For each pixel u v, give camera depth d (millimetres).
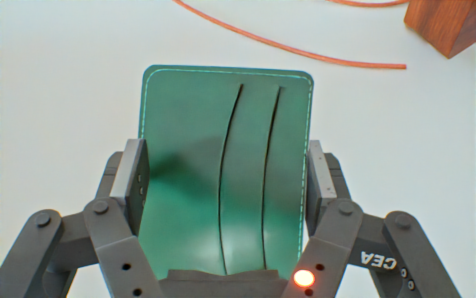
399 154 241
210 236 171
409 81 267
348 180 234
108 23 310
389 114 255
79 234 129
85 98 274
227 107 174
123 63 288
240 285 112
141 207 160
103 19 313
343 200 138
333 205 136
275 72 176
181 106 180
